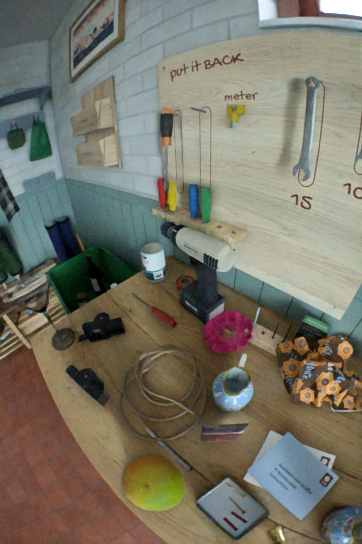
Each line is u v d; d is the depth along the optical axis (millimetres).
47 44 710
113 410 362
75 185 1317
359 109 213
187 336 524
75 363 445
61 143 1214
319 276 425
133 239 1008
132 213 900
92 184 1083
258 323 550
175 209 635
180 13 280
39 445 793
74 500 568
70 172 1298
